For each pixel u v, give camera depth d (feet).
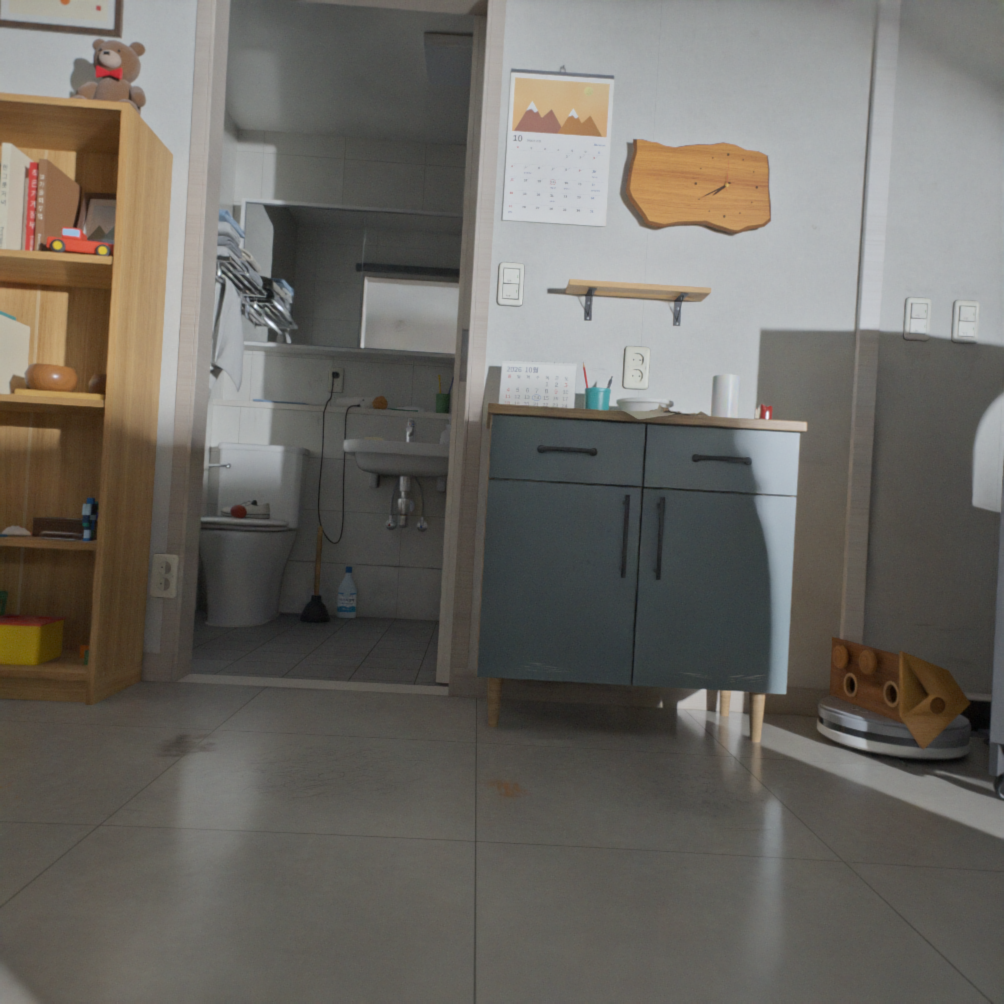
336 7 10.608
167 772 5.500
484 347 8.266
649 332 8.319
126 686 7.786
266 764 5.770
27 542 7.161
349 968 3.308
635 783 5.818
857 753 6.991
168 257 8.216
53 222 7.558
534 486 6.945
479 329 8.266
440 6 8.608
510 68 8.314
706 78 8.358
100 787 5.164
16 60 8.203
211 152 8.318
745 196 8.222
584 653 6.940
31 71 8.205
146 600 8.176
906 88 8.403
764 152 8.364
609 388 8.062
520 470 6.944
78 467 8.109
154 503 8.187
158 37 8.237
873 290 8.302
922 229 8.393
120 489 7.395
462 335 8.768
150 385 7.921
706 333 8.332
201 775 5.475
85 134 7.720
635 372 8.305
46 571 8.092
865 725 6.889
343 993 3.141
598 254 8.315
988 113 8.420
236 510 11.655
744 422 6.952
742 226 8.220
